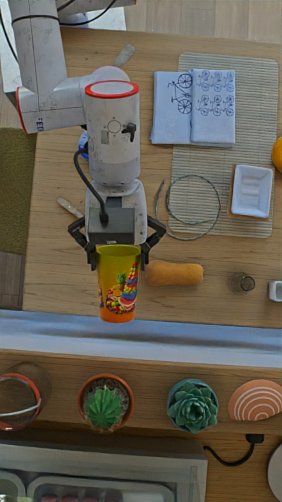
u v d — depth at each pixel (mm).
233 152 1217
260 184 1189
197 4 2001
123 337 1294
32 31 787
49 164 1217
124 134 739
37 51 793
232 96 1206
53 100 804
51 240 1208
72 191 1214
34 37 789
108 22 1356
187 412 784
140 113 1224
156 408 881
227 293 1201
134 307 934
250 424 880
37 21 786
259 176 1186
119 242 752
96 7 1201
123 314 918
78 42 1234
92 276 1203
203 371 885
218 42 1234
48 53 798
